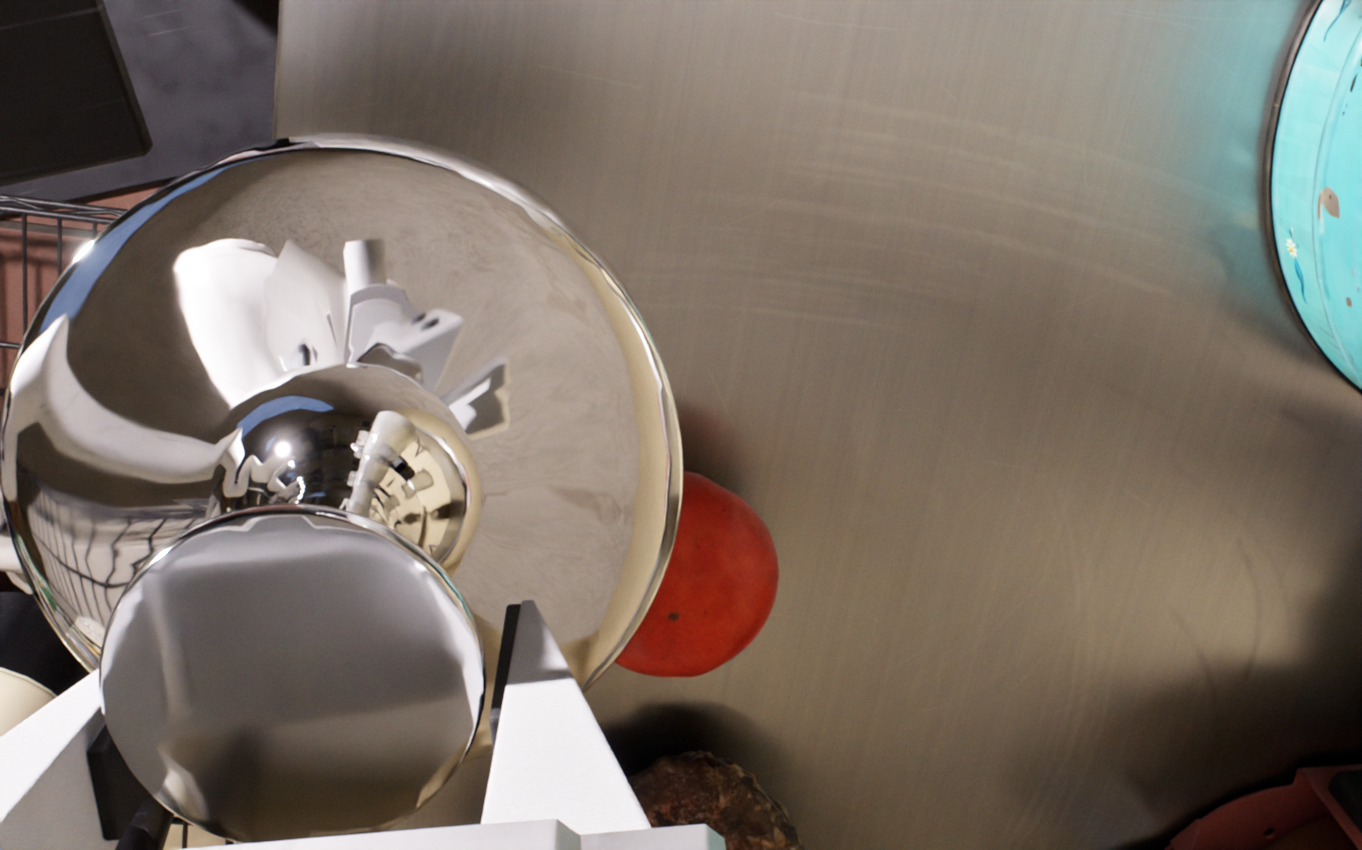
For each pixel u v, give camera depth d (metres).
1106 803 0.501
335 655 0.162
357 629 0.161
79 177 1.252
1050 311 0.426
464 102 0.385
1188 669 0.482
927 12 0.388
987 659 0.472
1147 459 0.449
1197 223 0.420
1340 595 0.476
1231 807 0.501
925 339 0.426
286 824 0.168
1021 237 0.416
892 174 0.405
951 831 0.499
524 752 0.148
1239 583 0.471
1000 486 0.447
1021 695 0.479
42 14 0.530
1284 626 0.479
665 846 0.121
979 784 0.492
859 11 0.386
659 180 0.399
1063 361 0.433
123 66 0.547
